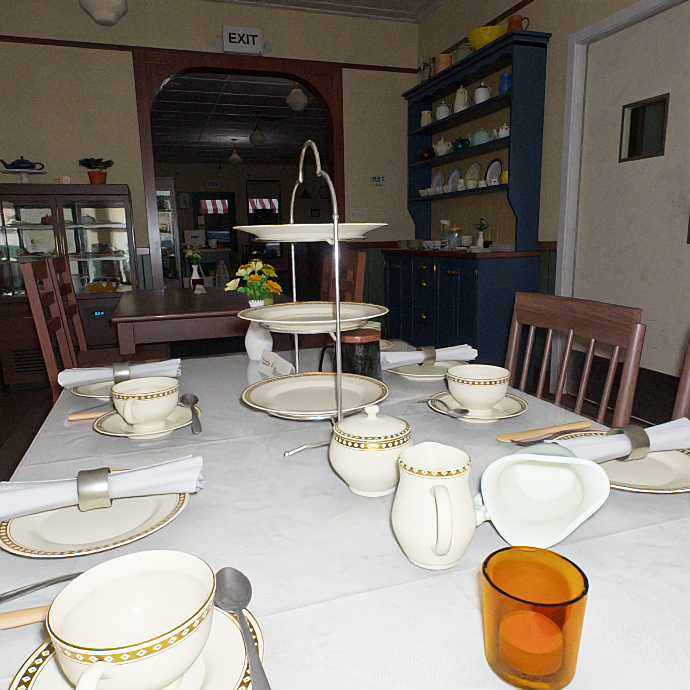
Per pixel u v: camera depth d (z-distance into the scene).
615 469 0.614
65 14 4.035
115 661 0.278
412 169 4.735
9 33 3.949
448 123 4.214
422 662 0.362
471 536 0.445
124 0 2.937
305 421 0.835
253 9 4.432
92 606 0.343
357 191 4.976
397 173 5.066
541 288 3.598
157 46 4.262
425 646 0.376
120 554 0.493
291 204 0.837
